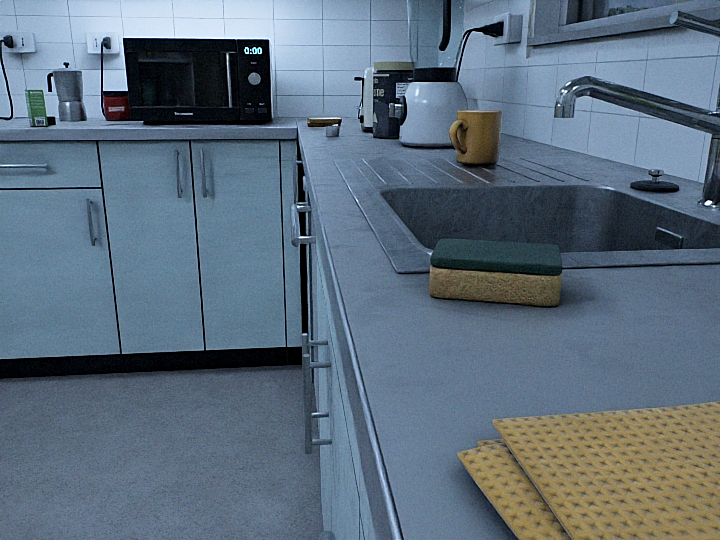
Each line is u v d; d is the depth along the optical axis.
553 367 0.370
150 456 1.913
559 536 0.220
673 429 0.282
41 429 2.060
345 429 0.711
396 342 0.405
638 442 0.272
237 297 2.357
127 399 2.251
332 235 0.681
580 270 0.558
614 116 1.295
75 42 2.603
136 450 1.943
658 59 1.138
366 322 0.438
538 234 0.999
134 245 2.263
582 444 0.270
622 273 0.549
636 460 0.260
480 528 0.238
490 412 0.320
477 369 0.367
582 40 1.442
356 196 0.891
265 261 2.331
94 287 2.290
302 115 2.778
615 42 1.299
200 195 2.239
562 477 0.248
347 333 0.420
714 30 0.747
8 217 2.191
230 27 2.649
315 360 1.927
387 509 0.249
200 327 2.374
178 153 2.175
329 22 2.684
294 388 2.331
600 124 1.353
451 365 0.372
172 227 2.260
